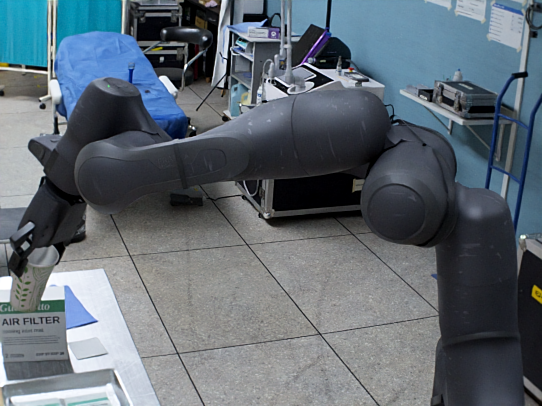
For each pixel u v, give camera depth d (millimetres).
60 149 1168
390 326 3747
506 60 4262
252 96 6242
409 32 5199
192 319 3692
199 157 1022
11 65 8493
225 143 1013
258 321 3718
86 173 1052
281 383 3252
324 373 3341
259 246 4497
